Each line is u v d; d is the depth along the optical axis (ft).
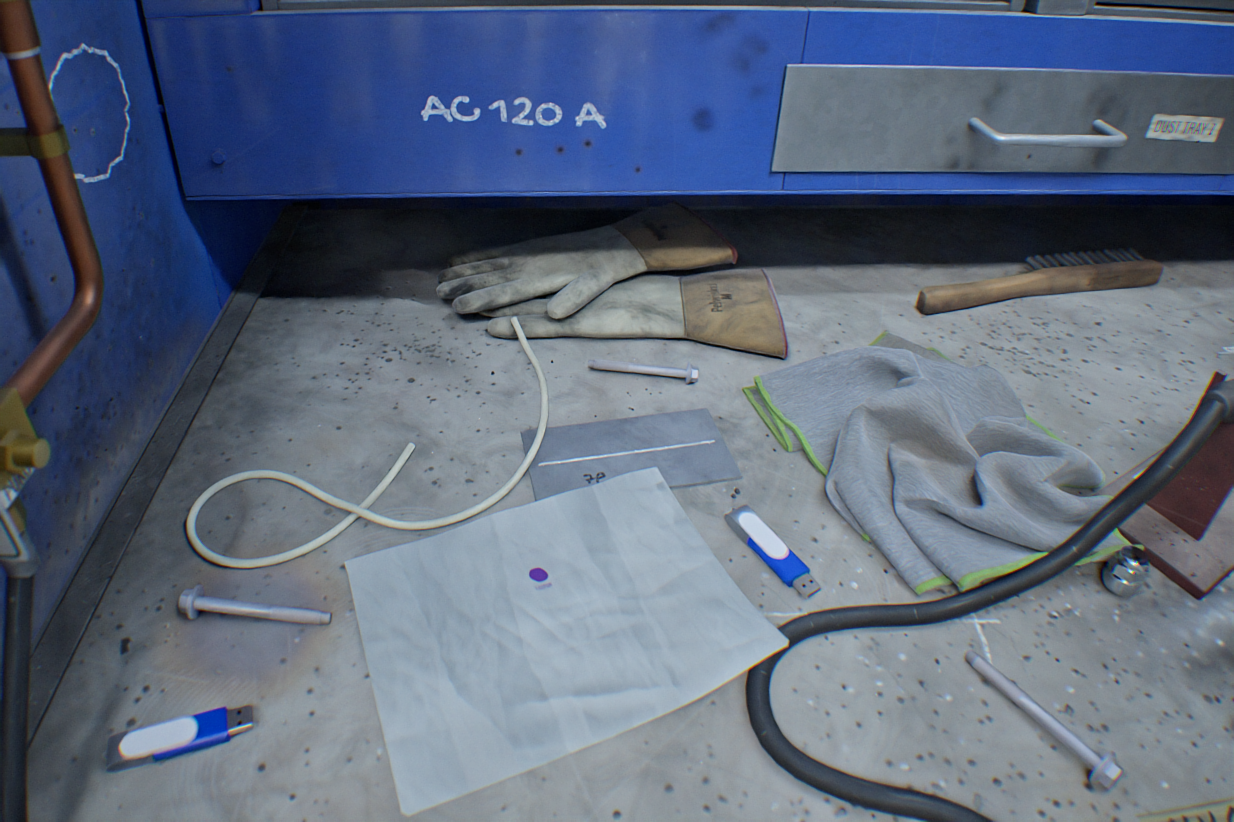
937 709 1.306
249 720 1.276
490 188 2.064
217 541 1.642
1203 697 1.282
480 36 1.866
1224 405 1.341
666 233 2.538
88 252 1.320
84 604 1.451
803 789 1.198
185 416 1.936
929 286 2.374
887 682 1.356
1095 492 1.735
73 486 1.543
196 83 1.909
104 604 1.495
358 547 1.636
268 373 2.150
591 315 2.282
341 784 1.210
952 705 1.311
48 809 1.147
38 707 1.262
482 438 1.929
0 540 0.976
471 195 2.074
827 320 2.367
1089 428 1.925
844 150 2.011
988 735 1.259
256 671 1.382
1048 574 1.433
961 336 2.286
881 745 1.256
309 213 3.010
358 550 1.629
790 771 1.203
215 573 1.570
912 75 1.912
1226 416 1.338
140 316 1.852
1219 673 1.320
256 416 1.995
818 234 2.848
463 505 1.740
